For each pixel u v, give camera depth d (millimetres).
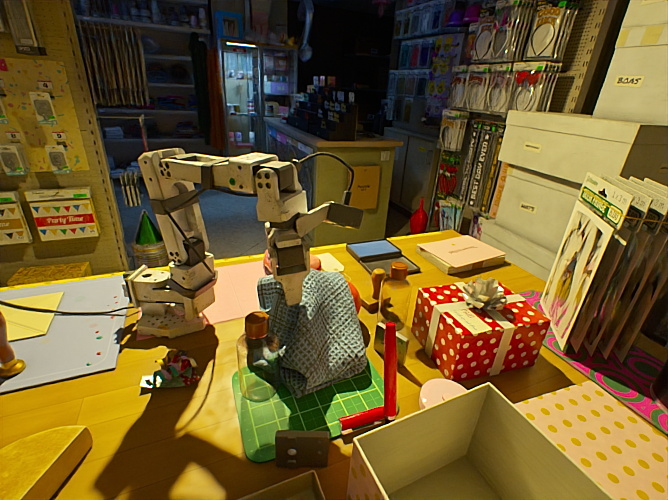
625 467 320
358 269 710
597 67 2082
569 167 1260
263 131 4107
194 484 316
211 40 4116
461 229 2483
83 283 596
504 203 1609
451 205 2217
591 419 367
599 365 488
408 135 3473
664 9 1041
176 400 397
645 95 1110
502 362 455
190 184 450
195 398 401
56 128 1652
